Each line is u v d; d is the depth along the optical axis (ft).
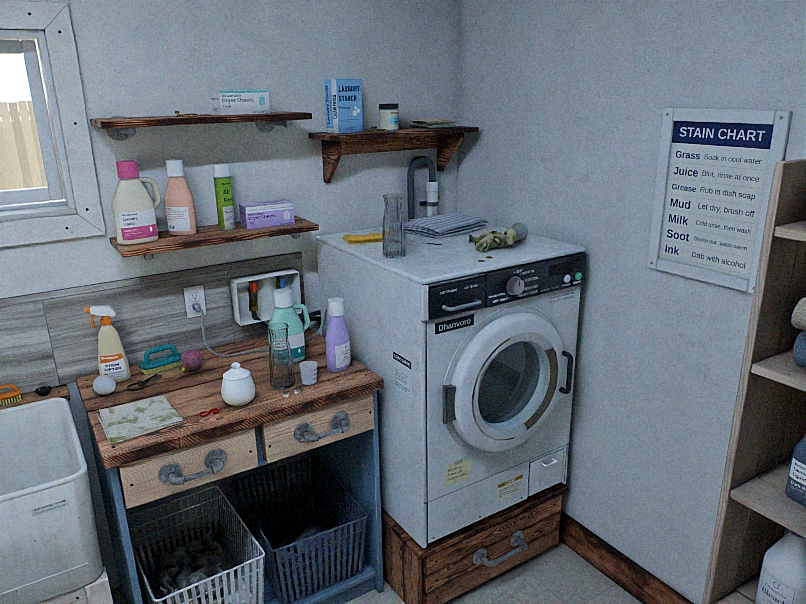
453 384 6.607
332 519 8.481
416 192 8.968
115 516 6.098
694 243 6.220
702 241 6.143
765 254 4.528
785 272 4.702
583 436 8.058
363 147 8.274
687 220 6.238
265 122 7.470
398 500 7.424
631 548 7.709
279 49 7.426
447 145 8.728
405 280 6.372
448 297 6.290
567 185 7.513
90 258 6.912
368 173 8.480
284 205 7.341
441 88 8.748
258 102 6.920
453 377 6.616
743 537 5.530
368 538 7.853
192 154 7.206
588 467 8.084
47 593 5.513
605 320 7.401
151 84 6.793
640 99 6.466
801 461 4.868
